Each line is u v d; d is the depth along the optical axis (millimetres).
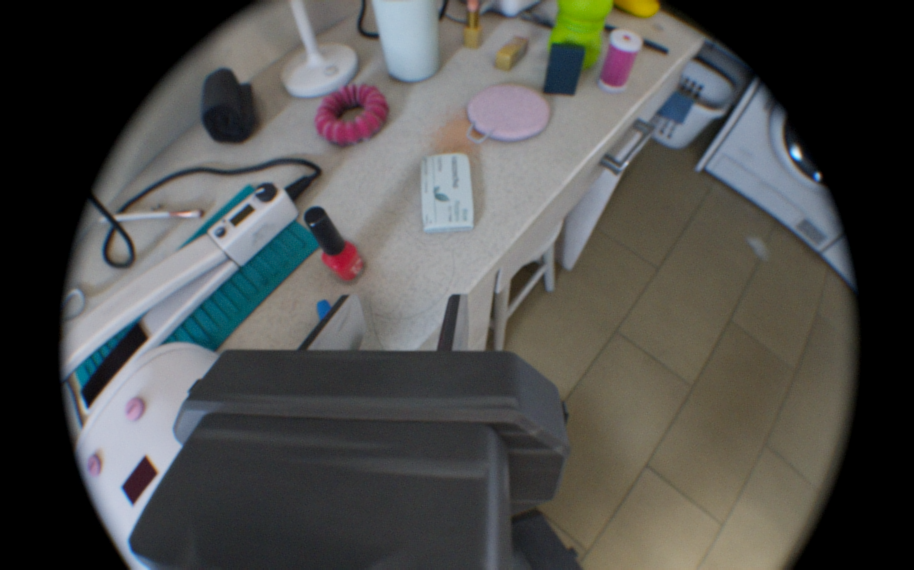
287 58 418
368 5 456
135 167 362
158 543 60
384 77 392
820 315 1120
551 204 338
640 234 1236
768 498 942
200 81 361
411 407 83
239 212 290
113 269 323
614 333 1123
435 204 317
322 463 75
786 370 1063
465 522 64
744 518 929
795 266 1185
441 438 79
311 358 99
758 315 1127
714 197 1286
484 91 363
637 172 1327
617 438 1020
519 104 354
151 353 219
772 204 1212
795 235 1229
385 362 96
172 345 231
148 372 211
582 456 1008
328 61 381
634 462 997
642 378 1074
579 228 1003
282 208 303
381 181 340
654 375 1075
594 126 357
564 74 348
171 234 332
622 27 424
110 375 265
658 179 1315
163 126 361
